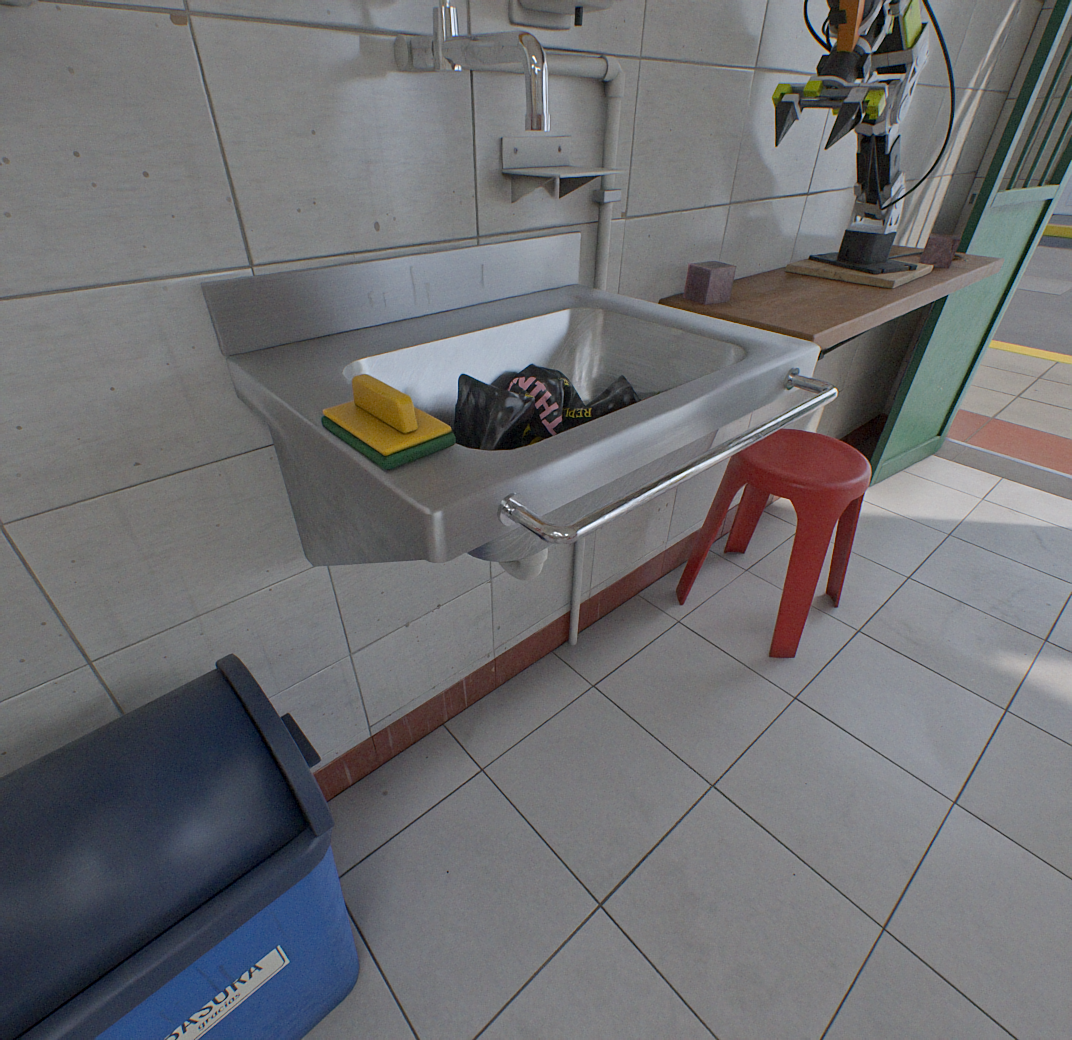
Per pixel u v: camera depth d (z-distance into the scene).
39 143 0.474
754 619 1.512
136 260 0.549
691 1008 0.846
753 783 1.135
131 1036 0.539
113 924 0.493
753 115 1.036
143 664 0.734
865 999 0.853
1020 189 1.601
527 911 0.948
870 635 1.465
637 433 0.492
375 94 0.620
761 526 1.863
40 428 0.557
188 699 0.613
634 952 0.902
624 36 0.790
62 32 0.455
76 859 0.490
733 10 0.897
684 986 0.866
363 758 1.117
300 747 0.691
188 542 0.702
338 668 0.966
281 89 0.564
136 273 0.553
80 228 0.513
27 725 0.673
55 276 0.516
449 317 0.757
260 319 0.631
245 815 0.555
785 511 1.935
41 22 0.446
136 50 0.487
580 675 1.359
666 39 0.838
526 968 0.884
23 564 0.599
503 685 1.332
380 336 0.688
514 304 0.812
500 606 1.194
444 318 0.753
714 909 0.952
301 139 0.594
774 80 1.031
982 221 1.563
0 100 0.450
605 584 1.451
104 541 0.639
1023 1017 0.837
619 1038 0.816
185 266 0.576
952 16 1.336
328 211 0.641
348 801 1.102
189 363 0.617
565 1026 0.827
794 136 1.142
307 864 0.597
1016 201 1.616
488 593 1.146
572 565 1.307
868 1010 0.843
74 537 0.618
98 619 0.672
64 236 0.508
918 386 1.886
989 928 0.930
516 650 1.311
